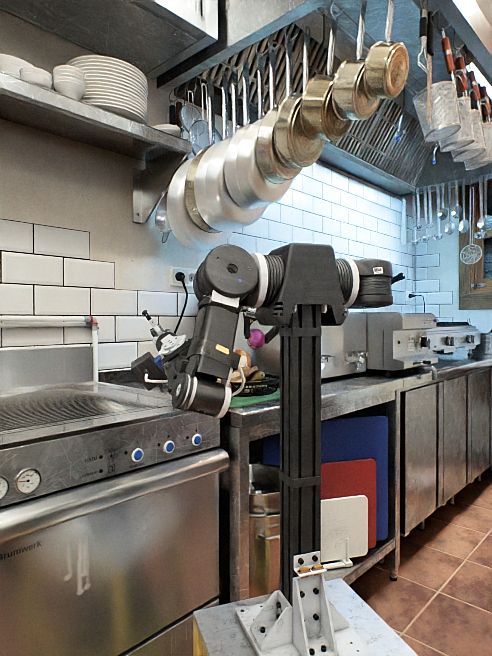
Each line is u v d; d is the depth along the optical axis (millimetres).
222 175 1510
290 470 868
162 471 1043
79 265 1646
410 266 3724
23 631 849
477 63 1992
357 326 1974
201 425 1166
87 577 941
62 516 862
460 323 3009
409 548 2176
